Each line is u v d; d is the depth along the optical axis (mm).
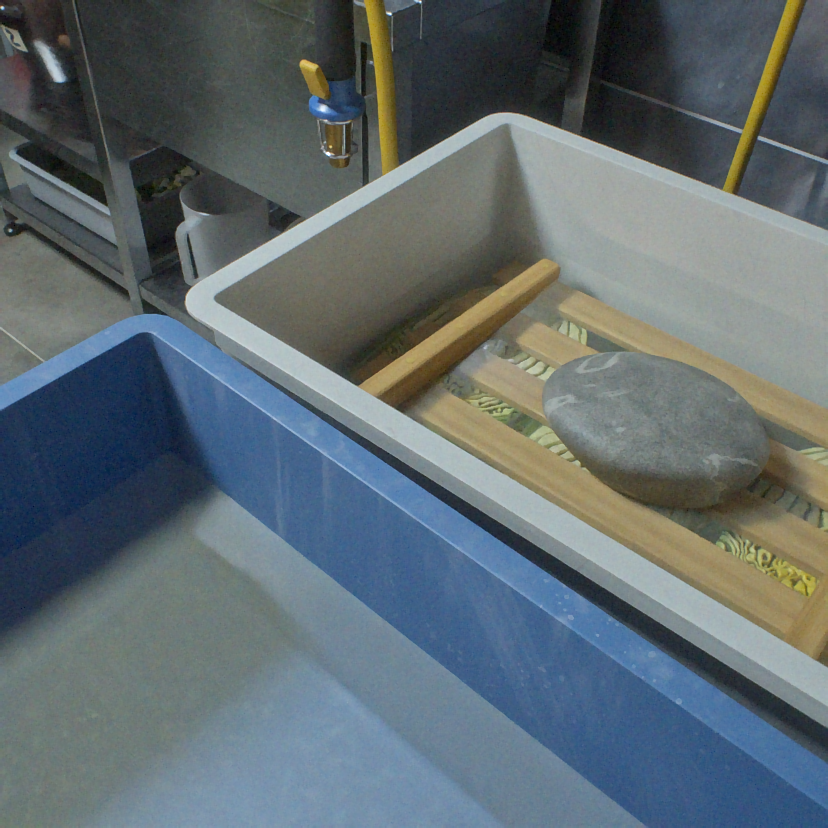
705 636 467
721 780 440
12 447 588
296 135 1113
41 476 616
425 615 556
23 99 1769
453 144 822
